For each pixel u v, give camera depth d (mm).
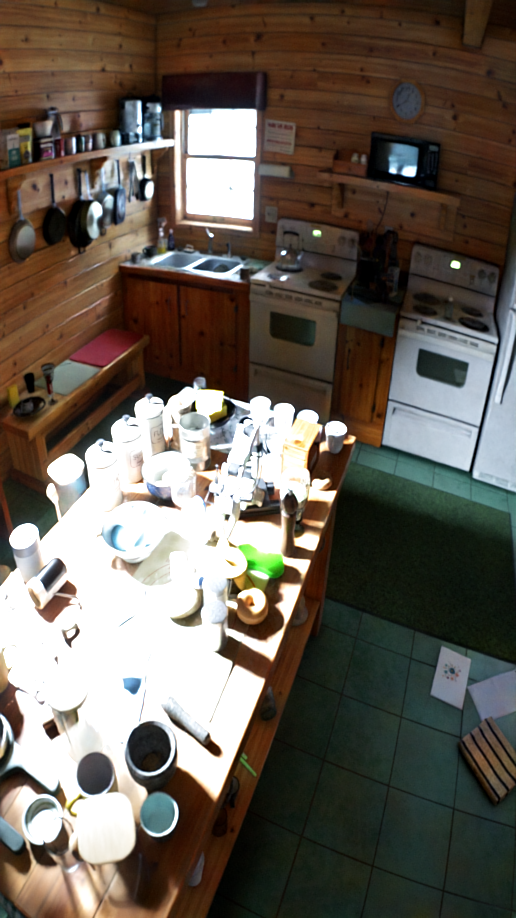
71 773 972
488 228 3364
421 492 3385
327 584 2725
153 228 4467
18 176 2625
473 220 3390
